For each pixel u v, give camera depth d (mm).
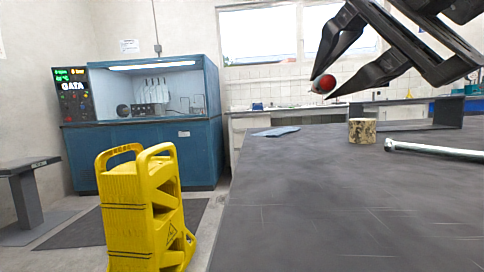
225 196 1947
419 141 376
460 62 137
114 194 830
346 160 288
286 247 124
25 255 1337
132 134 2018
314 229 140
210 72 2091
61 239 1463
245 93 2722
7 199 1732
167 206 963
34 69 1986
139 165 783
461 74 139
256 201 185
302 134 531
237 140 2079
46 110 2064
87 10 2654
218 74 2598
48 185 2048
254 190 208
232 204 182
